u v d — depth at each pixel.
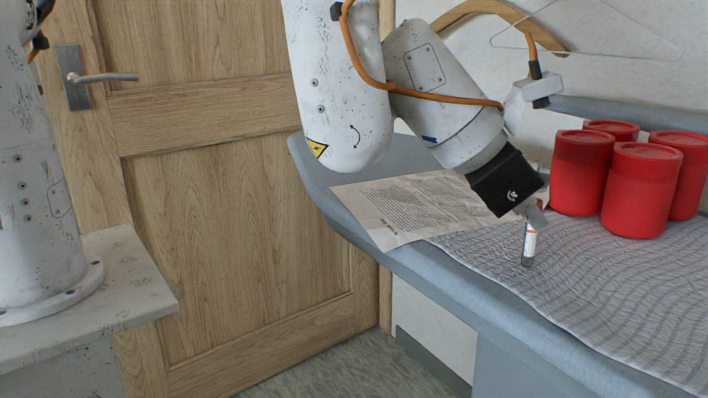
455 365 1.526
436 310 1.544
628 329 0.418
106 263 0.520
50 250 0.435
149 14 1.080
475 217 0.635
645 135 0.880
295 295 1.587
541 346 0.418
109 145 1.101
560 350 0.405
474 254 0.544
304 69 0.370
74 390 0.479
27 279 0.427
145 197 1.197
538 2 0.999
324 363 1.682
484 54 1.147
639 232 0.560
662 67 0.831
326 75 0.368
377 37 0.372
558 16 0.969
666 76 0.829
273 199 1.424
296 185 1.458
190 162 1.239
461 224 0.616
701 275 0.496
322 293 1.658
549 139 1.051
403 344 1.750
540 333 0.421
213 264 1.369
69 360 0.467
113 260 0.525
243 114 1.275
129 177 1.160
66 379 0.471
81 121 1.053
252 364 1.551
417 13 1.307
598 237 0.579
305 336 1.655
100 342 0.480
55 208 0.435
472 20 1.154
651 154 0.552
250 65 1.258
